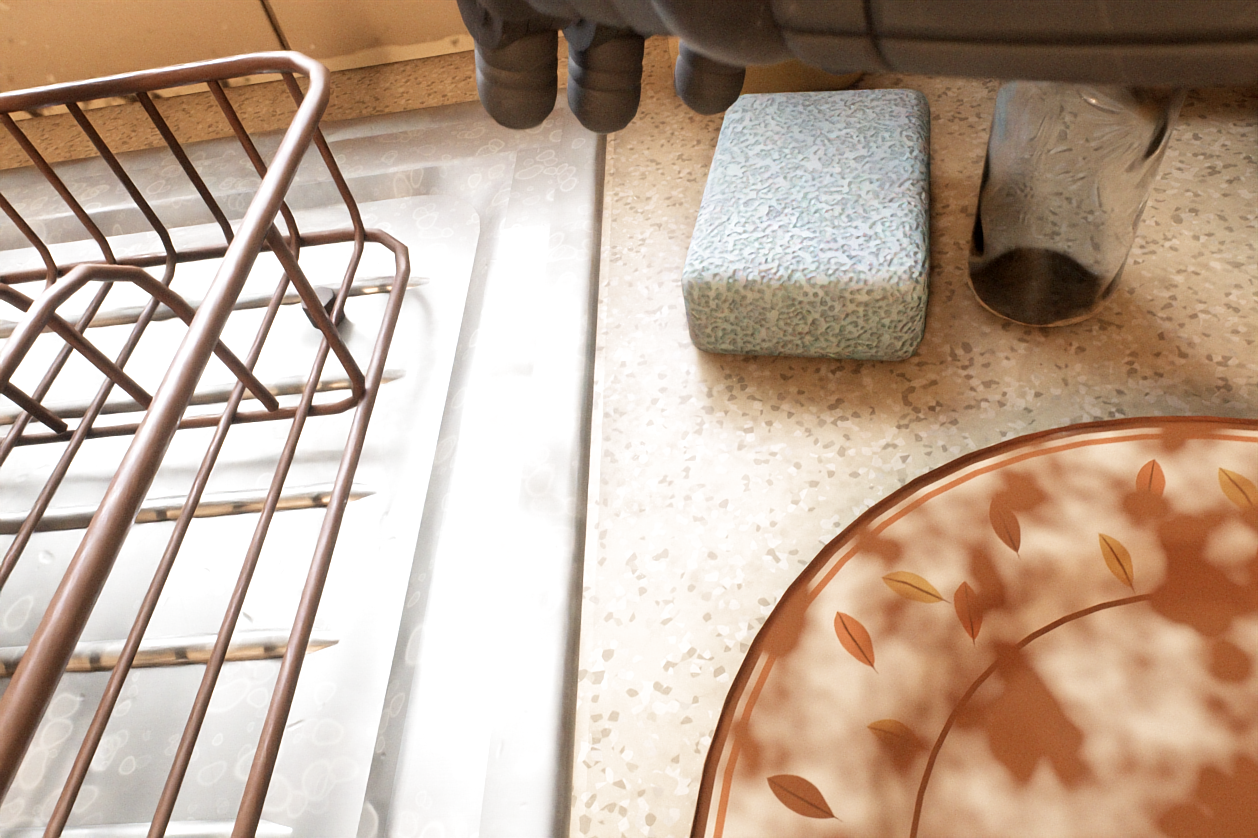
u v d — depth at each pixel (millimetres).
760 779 152
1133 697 160
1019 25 59
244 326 297
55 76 411
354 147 353
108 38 396
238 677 207
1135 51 57
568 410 236
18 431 257
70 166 378
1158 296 234
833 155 246
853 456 216
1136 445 183
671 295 266
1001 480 183
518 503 220
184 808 188
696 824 147
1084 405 214
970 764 157
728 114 272
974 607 169
